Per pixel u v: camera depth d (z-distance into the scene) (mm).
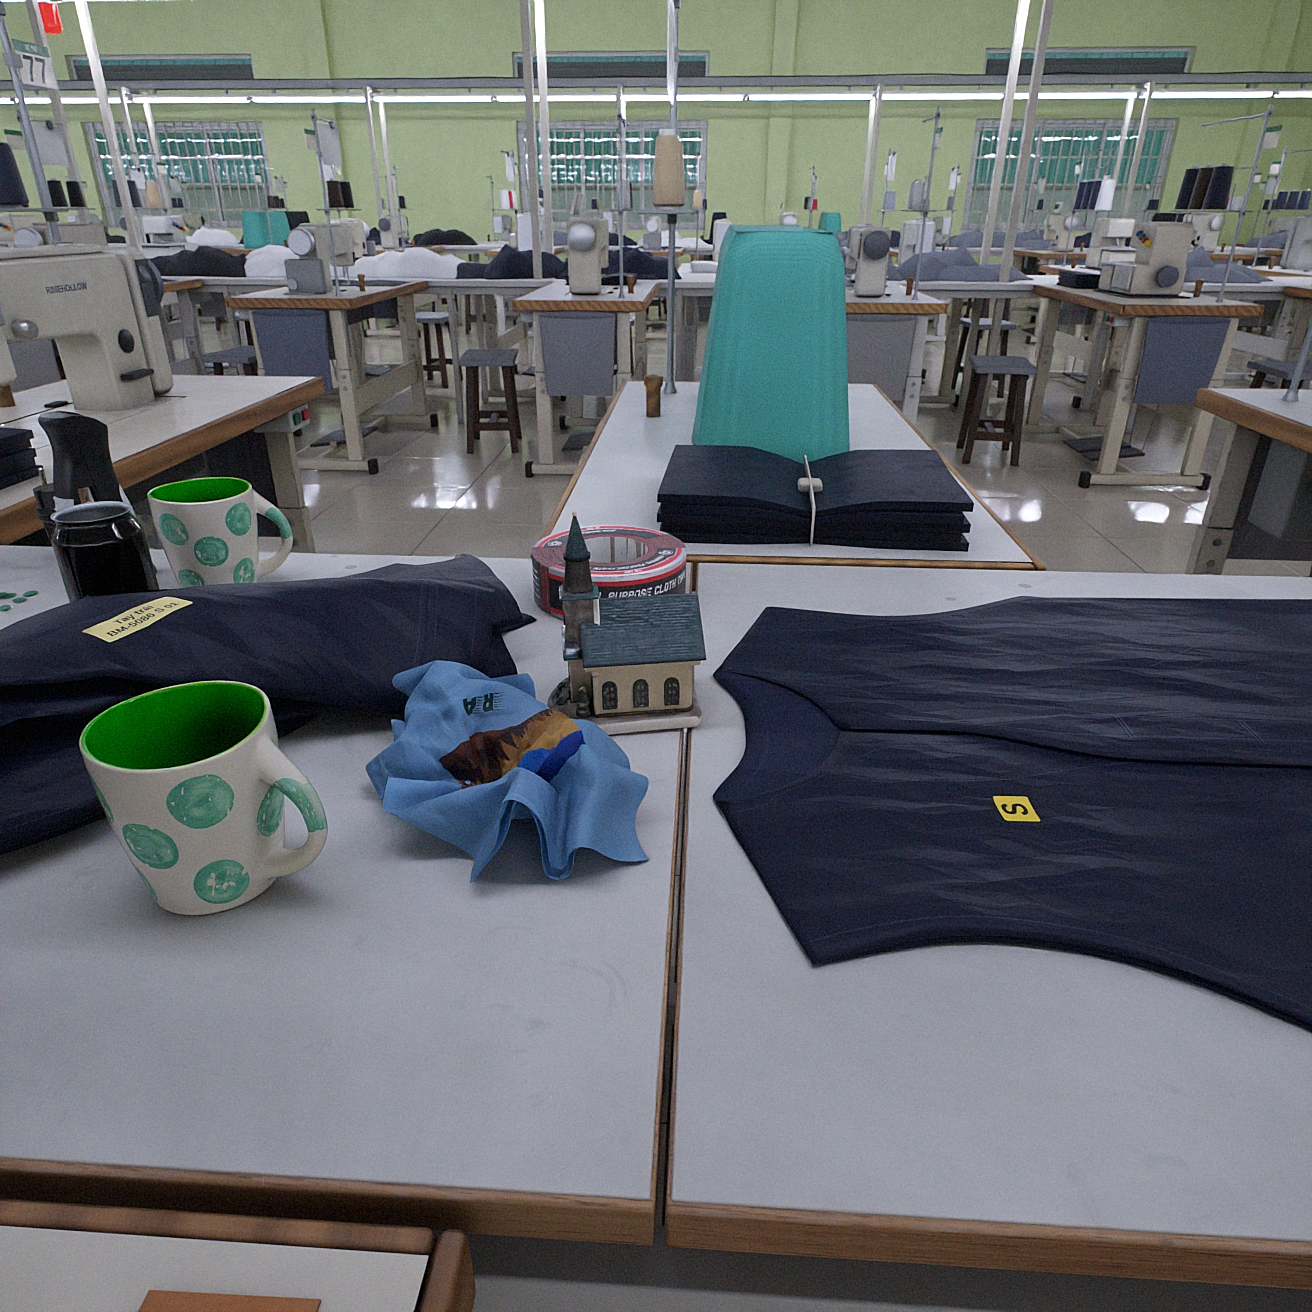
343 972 444
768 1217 338
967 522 983
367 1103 379
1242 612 836
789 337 1214
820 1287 370
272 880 499
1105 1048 404
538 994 432
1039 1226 334
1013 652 756
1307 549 2054
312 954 454
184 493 881
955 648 762
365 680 636
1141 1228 333
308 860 481
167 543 832
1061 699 679
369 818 556
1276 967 442
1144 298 3848
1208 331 3601
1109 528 3449
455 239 9289
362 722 660
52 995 430
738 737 643
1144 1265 335
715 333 1222
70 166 4742
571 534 620
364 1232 331
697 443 1295
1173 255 3808
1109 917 472
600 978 441
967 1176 351
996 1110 376
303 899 491
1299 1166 354
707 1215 339
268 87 8891
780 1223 338
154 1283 315
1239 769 598
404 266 4918
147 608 619
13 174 1645
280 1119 372
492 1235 389
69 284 1527
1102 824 545
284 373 3900
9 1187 359
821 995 431
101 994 431
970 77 8489
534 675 727
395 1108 377
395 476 4099
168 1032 411
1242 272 4729
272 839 487
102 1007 424
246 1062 397
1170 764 603
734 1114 374
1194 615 829
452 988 435
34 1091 383
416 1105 378
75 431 828
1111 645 769
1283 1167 354
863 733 639
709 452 1172
